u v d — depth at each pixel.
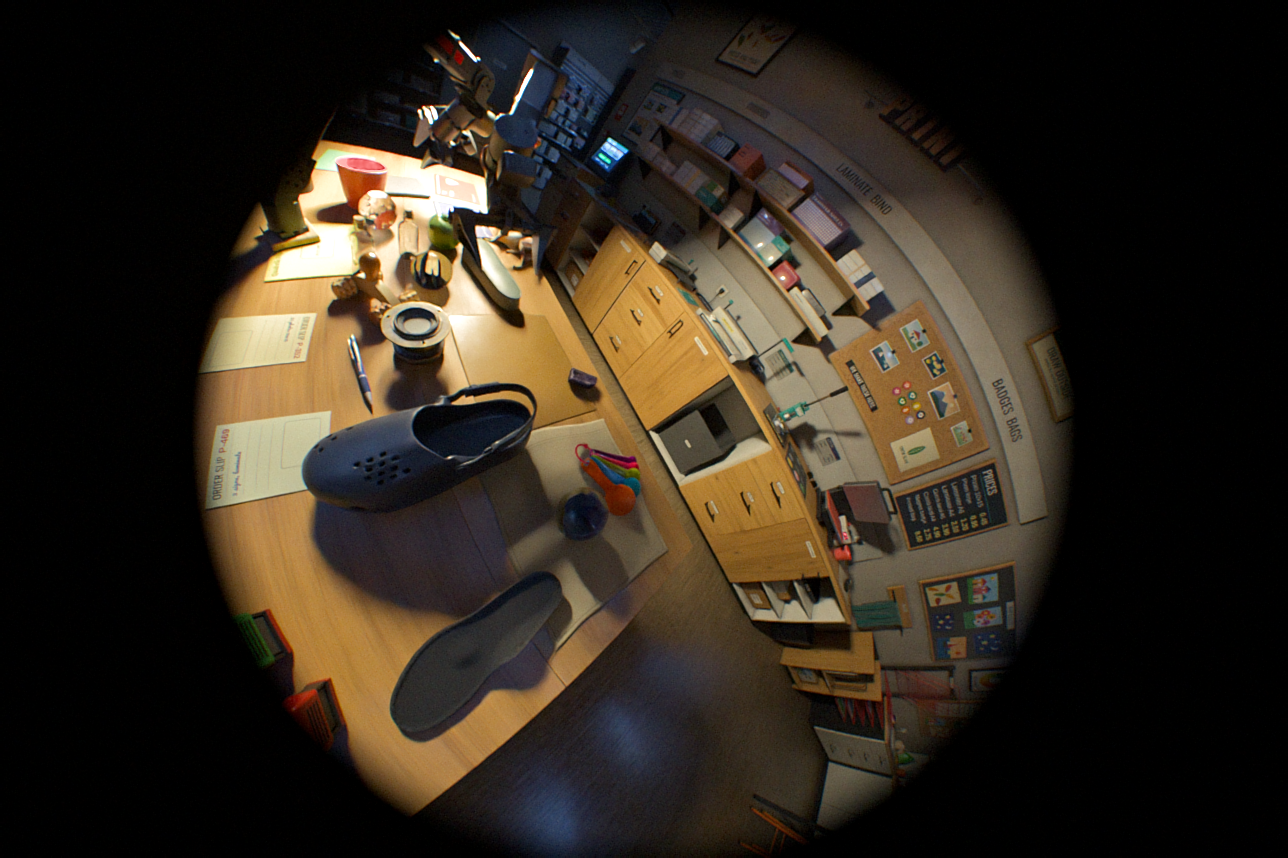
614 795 0.553
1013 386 0.542
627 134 1.552
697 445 1.598
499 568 0.243
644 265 1.364
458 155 1.403
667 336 1.426
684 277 1.495
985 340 0.608
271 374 0.130
